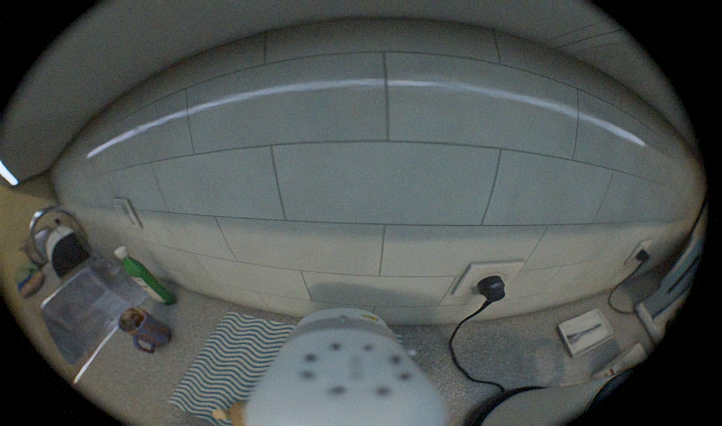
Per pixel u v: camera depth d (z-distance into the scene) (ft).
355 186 0.618
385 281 0.834
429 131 0.498
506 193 0.550
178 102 0.521
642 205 0.379
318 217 0.697
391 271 0.794
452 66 0.380
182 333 0.874
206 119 0.553
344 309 0.507
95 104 0.418
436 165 0.546
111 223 1.093
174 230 0.894
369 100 0.477
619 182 0.394
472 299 0.858
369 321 0.363
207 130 0.575
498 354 0.682
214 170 0.656
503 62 0.332
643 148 0.258
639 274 0.606
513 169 0.505
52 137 0.399
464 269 0.743
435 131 0.495
